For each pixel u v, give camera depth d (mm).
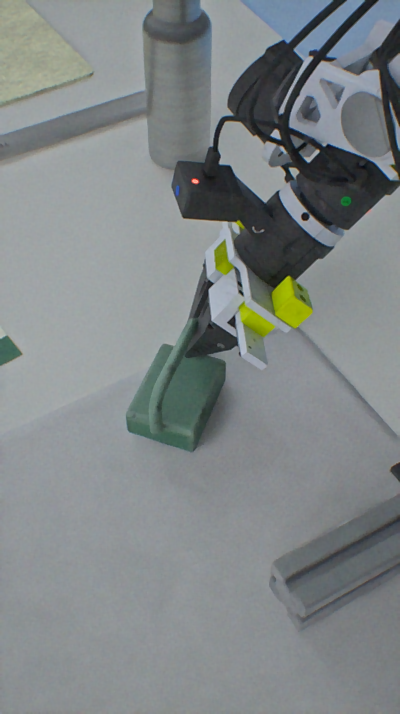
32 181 869
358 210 567
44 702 519
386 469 633
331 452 643
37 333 727
